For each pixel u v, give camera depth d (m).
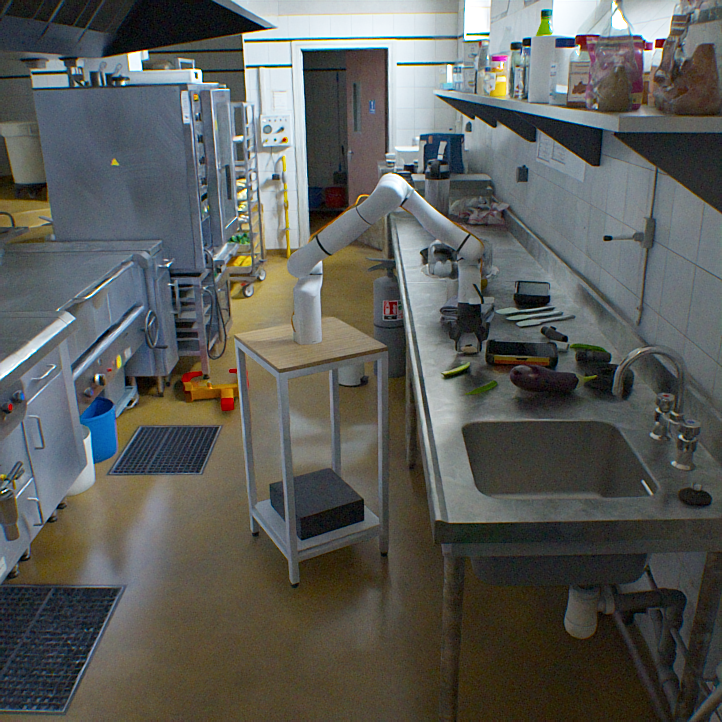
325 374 4.675
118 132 4.070
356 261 7.563
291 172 7.498
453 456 1.766
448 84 5.776
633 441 1.820
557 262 3.206
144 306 4.042
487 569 1.663
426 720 2.123
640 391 2.110
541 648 2.389
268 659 2.364
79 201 4.209
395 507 3.209
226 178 4.439
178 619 2.548
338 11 6.954
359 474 3.484
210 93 4.229
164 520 3.135
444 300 3.007
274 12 4.356
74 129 4.065
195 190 4.182
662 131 1.483
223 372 4.732
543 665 2.317
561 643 2.408
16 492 2.548
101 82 4.405
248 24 4.553
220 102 4.500
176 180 4.164
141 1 4.500
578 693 2.204
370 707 2.172
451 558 1.605
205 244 4.491
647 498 1.571
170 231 4.270
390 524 3.086
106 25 4.260
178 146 4.096
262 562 2.852
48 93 3.995
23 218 6.997
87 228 4.266
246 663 2.348
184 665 2.341
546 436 1.962
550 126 2.651
